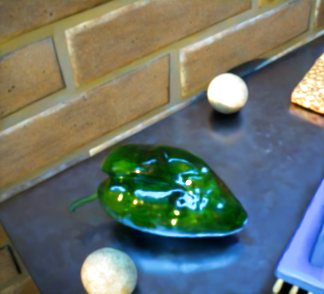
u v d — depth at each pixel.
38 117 0.370
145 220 0.325
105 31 0.373
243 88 0.453
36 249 0.340
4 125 0.352
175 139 0.443
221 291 0.315
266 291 0.314
